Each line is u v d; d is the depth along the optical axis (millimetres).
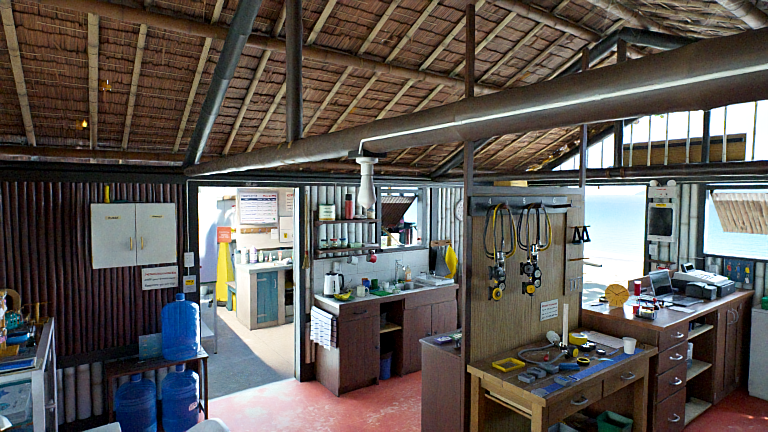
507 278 2769
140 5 2213
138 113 2988
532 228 2899
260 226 6263
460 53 3278
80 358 3121
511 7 2783
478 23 2994
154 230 3196
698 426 3394
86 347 3210
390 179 4700
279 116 3429
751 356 3869
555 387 2260
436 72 3413
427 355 2852
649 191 4715
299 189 4057
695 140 4498
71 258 3078
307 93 3250
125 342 3291
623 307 3384
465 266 2544
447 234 5219
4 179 2834
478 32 3088
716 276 3957
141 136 3219
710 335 3605
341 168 4366
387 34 2871
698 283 3726
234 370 4431
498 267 2490
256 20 2487
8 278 2878
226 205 7900
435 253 5105
